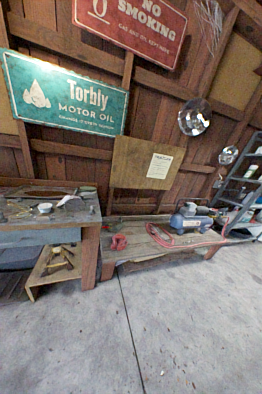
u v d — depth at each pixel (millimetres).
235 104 1132
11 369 569
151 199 1467
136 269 1103
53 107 738
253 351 736
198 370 638
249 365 679
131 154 1014
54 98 719
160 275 1154
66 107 755
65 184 983
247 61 973
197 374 626
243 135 1351
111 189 1146
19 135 764
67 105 751
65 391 534
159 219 1541
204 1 734
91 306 846
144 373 607
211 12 778
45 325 725
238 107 1155
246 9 753
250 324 868
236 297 1045
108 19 624
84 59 701
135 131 1019
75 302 856
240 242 1907
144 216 1436
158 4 644
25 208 612
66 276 802
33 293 794
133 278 1088
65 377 567
